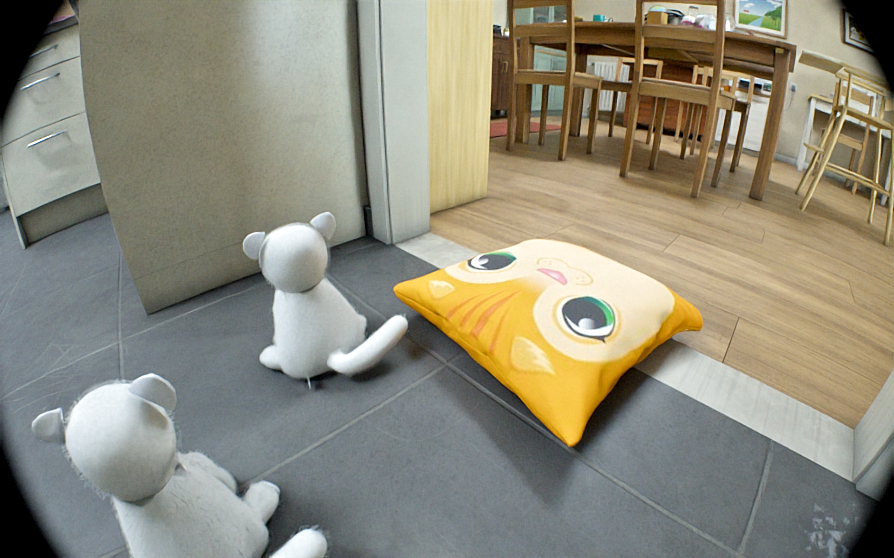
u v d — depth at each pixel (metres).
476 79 1.048
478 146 1.163
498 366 0.469
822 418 0.404
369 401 0.486
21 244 0.988
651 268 0.829
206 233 0.684
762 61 1.213
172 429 0.238
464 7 0.910
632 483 0.372
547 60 3.983
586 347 0.444
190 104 0.569
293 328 0.481
